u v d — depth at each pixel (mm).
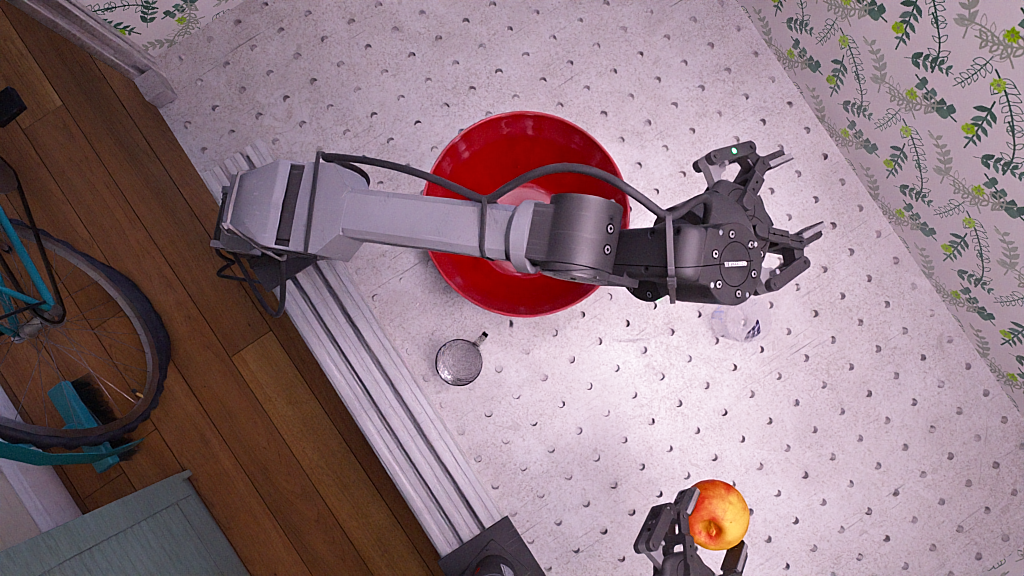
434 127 934
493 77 938
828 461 909
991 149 690
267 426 1663
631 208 931
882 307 921
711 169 509
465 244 442
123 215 1691
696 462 909
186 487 1567
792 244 521
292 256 883
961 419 912
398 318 919
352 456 1659
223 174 900
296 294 891
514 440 910
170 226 1690
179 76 937
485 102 936
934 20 660
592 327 919
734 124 934
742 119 935
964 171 742
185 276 1683
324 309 890
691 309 920
